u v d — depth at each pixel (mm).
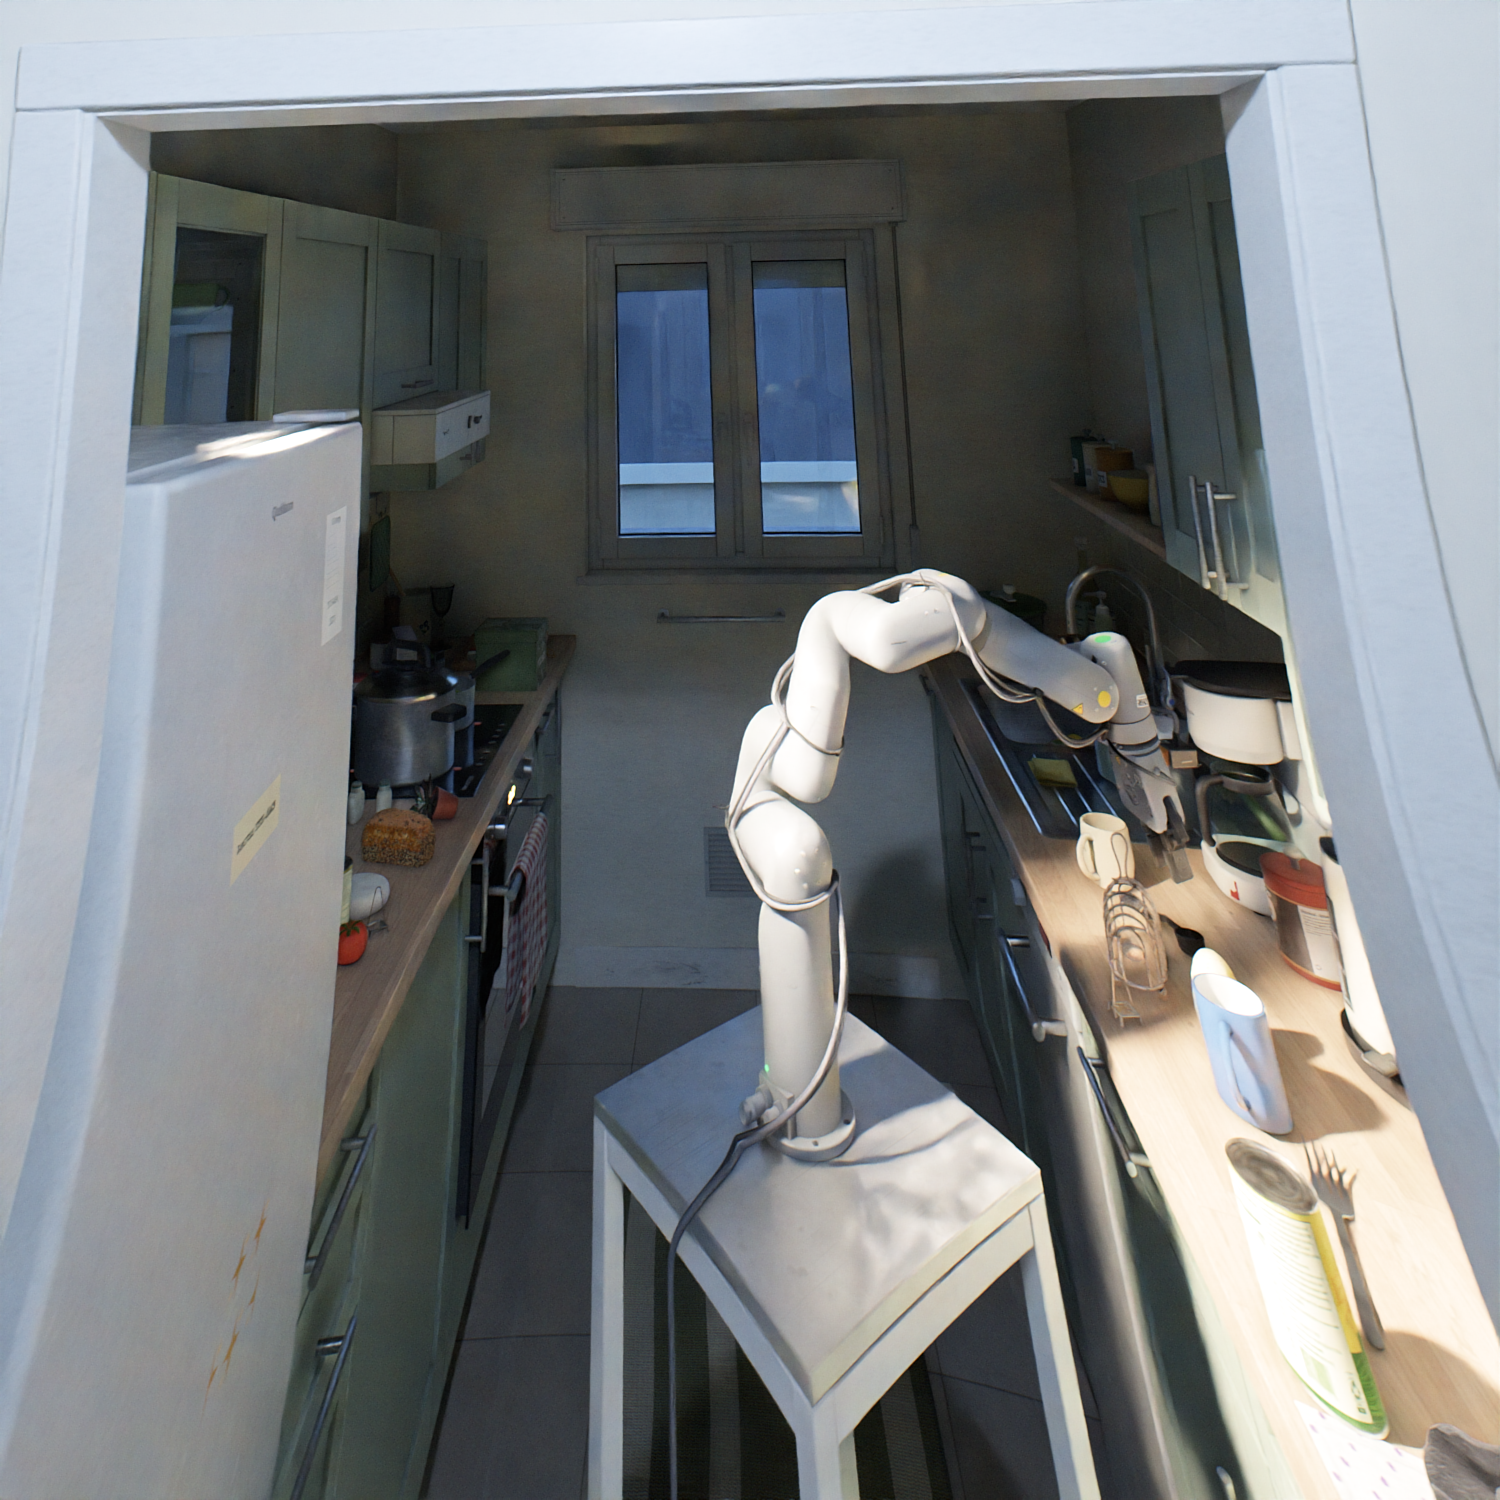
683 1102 1721
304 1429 1877
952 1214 1579
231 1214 1358
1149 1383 2150
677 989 3738
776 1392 1460
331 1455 1990
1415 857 912
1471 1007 896
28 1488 1095
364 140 3924
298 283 2444
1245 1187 1531
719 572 3970
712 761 3852
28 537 1016
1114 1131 1916
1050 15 1034
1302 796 2312
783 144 4192
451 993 2536
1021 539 3904
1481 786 912
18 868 988
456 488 4061
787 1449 2625
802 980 1676
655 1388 2703
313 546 1532
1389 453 952
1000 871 2818
